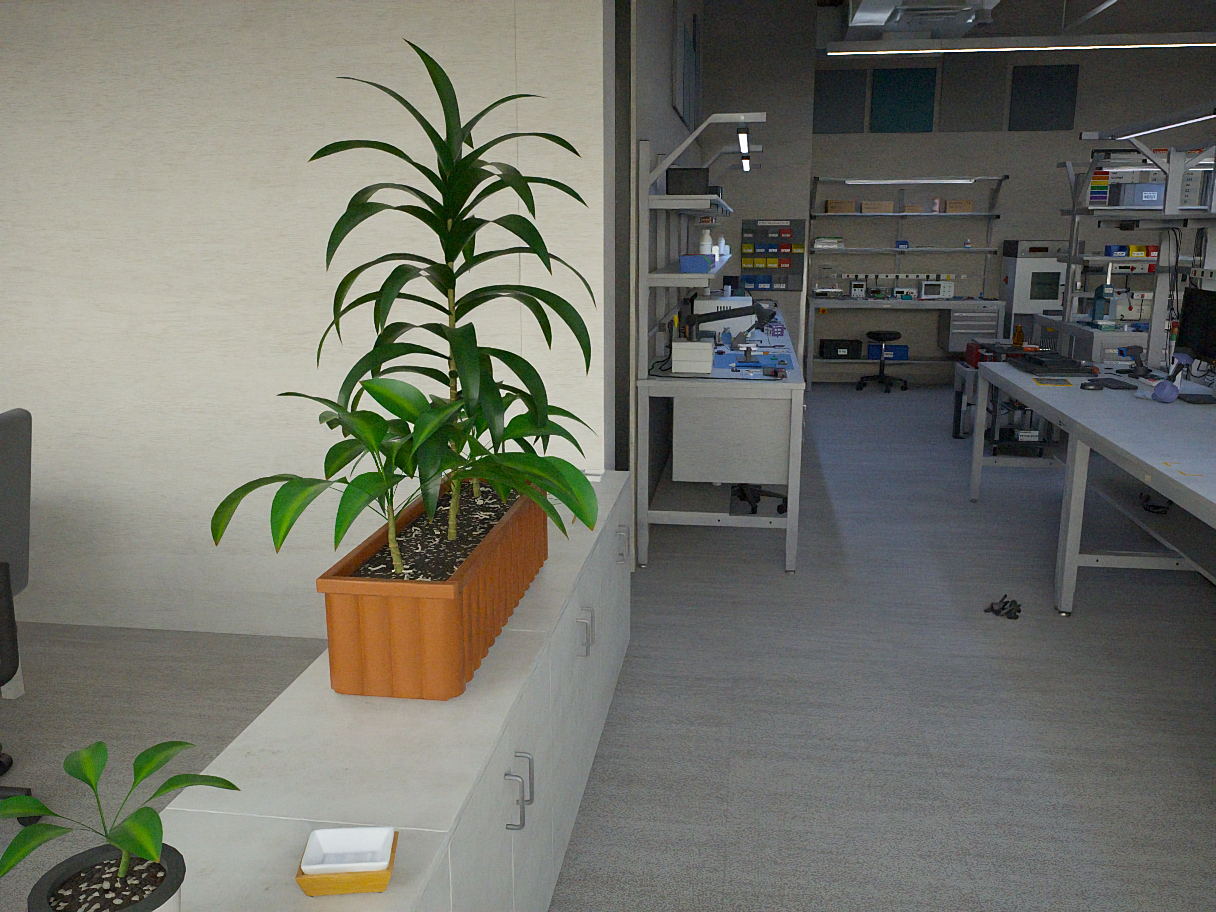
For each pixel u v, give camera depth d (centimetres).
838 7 935.5
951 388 1028.3
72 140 373.7
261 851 144.4
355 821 151.7
